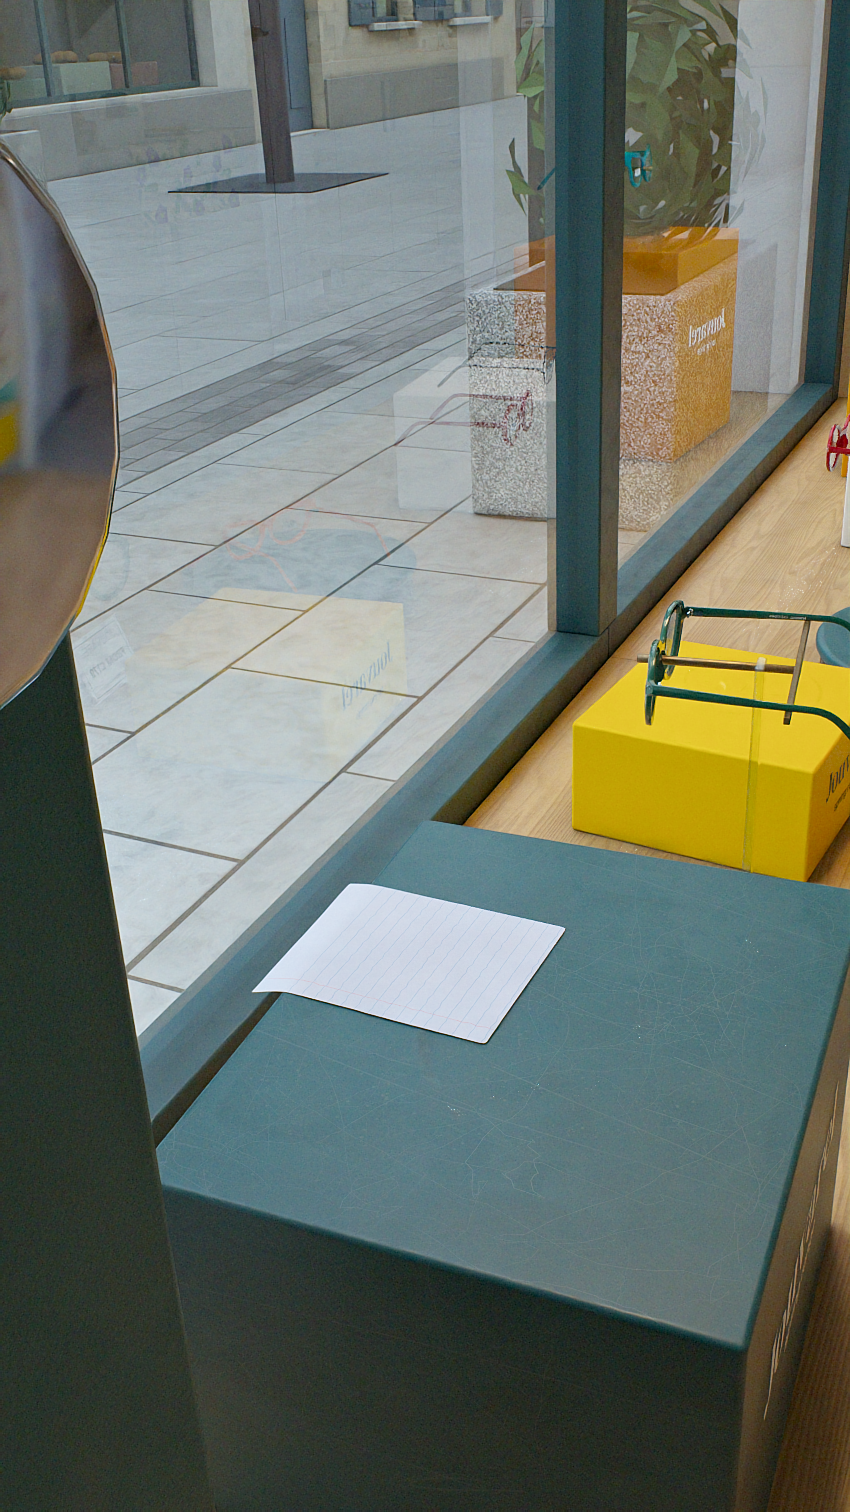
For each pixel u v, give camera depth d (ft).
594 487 4.746
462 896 2.425
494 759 4.261
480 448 11.318
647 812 3.888
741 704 2.848
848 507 5.907
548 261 4.489
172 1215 1.871
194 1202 1.842
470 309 10.863
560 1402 1.740
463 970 2.233
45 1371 0.424
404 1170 1.858
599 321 4.501
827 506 6.469
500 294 10.745
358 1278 1.784
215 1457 2.079
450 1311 1.745
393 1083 2.010
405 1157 1.879
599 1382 1.699
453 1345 1.770
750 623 5.308
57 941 0.396
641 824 3.914
